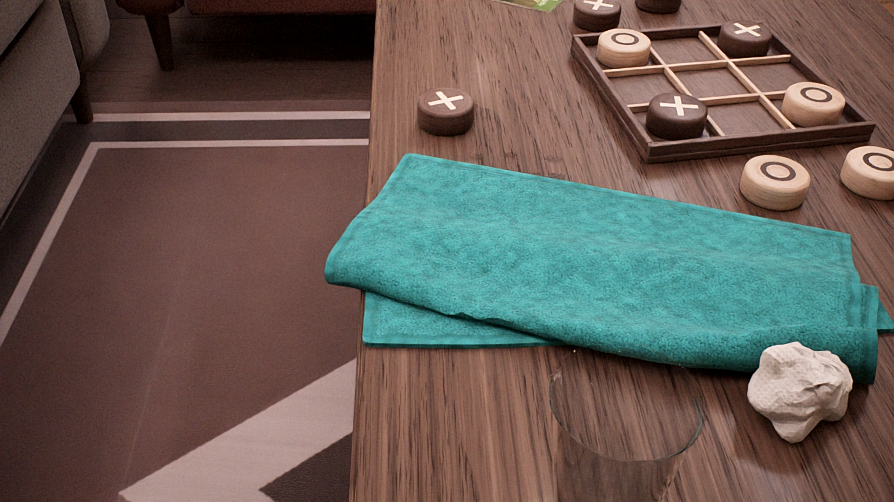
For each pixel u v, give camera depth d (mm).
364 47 1811
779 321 570
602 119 790
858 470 493
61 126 1542
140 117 1569
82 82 1500
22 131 1173
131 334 1142
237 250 1280
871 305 582
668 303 581
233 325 1158
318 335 1146
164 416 1037
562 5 983
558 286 592
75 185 1402
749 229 659
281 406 1051
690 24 949
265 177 1427
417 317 580
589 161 736
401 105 804
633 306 579
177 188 1399
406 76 848
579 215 669
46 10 1263
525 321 559
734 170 728
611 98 794
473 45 902
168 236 1303
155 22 1642
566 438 399
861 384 544
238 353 1119
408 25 937
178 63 1745
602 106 808
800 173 687
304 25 1888
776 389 496
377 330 570
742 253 631
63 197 1377
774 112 779
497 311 567
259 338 1140
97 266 1248
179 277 1232
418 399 530
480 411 523
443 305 576
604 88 809
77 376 1084
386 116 789
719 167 732
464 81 842
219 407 1049
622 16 963
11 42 1167
